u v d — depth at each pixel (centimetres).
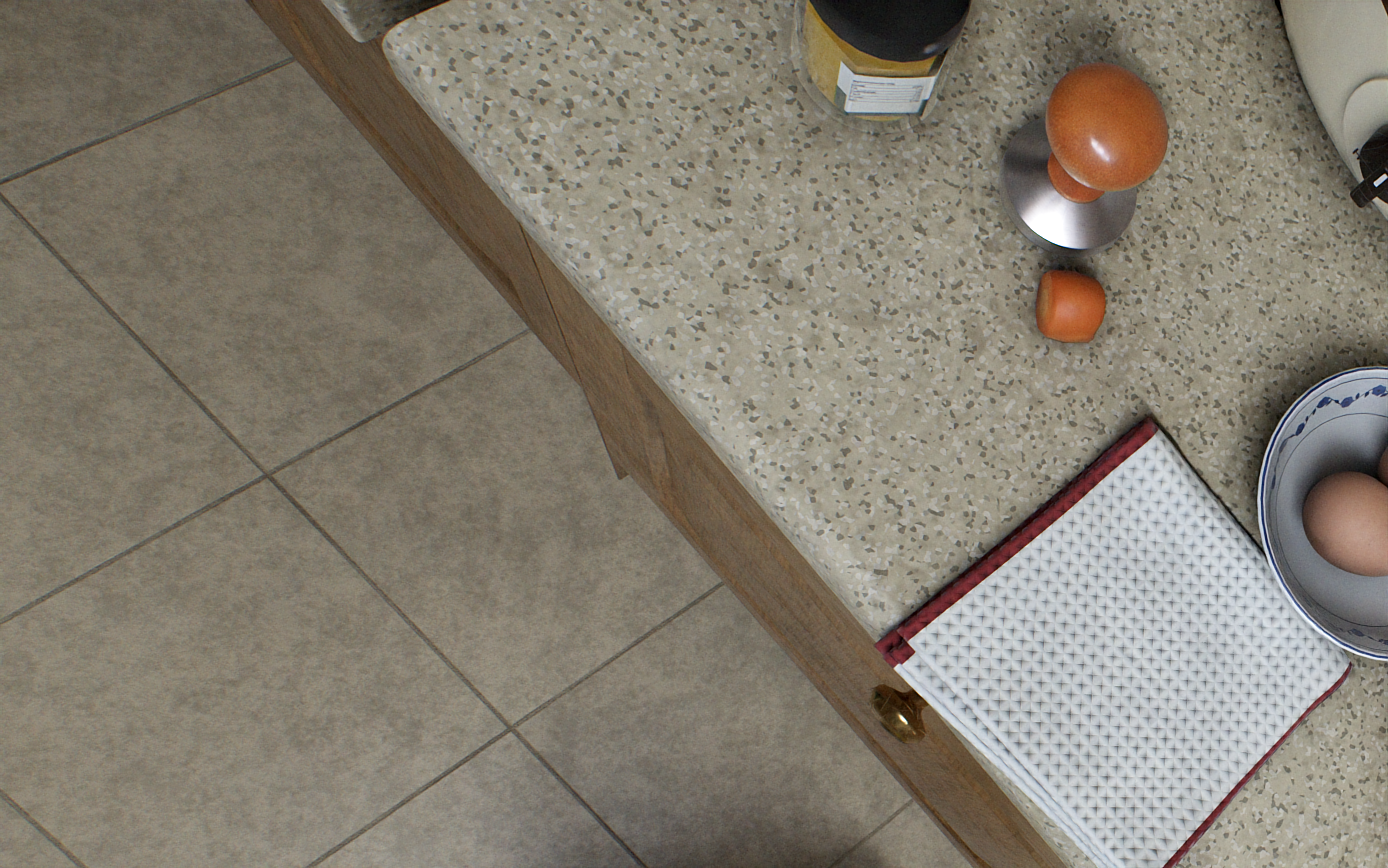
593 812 120.0
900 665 47.5
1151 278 53.9
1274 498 53.5
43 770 102.1
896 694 57.3
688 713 124.4
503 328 119.5
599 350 69.0
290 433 111.3
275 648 109.7
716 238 45.9
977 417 50.0
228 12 111.5
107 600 104.7
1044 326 49.9
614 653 121.8
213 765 107.1
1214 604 53.5
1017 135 50.5
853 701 98.5
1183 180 55.0
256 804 108.3
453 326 117.6
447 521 116.3
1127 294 53.4
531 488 119.6
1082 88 45.0
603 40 44.7
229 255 110.2
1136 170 46.3
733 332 46.0
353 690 112.0
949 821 107.2
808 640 92.4
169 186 108.7
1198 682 52.9
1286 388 56.6
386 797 112.6
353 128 115.1
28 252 104.1
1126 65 54.1
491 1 43.2
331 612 111.7
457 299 117.9
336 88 96.4
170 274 108.2
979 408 50.0
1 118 103.9
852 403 47.8
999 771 50.0
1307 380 57.2
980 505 49.7
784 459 46.5
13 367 103.1
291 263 112.2
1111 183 46.4
